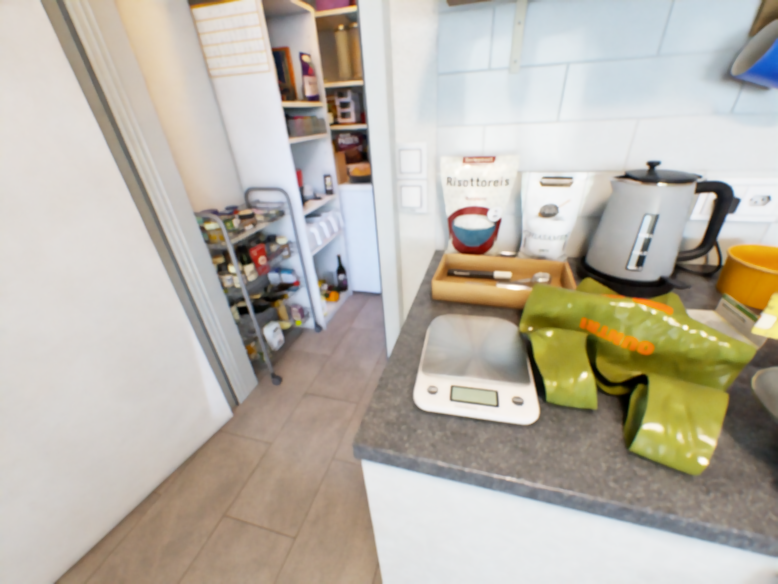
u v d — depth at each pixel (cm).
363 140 249.7
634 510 30.8
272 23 172.6
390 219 83.6
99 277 97.3
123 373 107.9
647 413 34.8
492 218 73.4
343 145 229.4
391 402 43.3
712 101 59.9
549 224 70.1
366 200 213.2
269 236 176.7
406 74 71.3
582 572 41.7
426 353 48.7
